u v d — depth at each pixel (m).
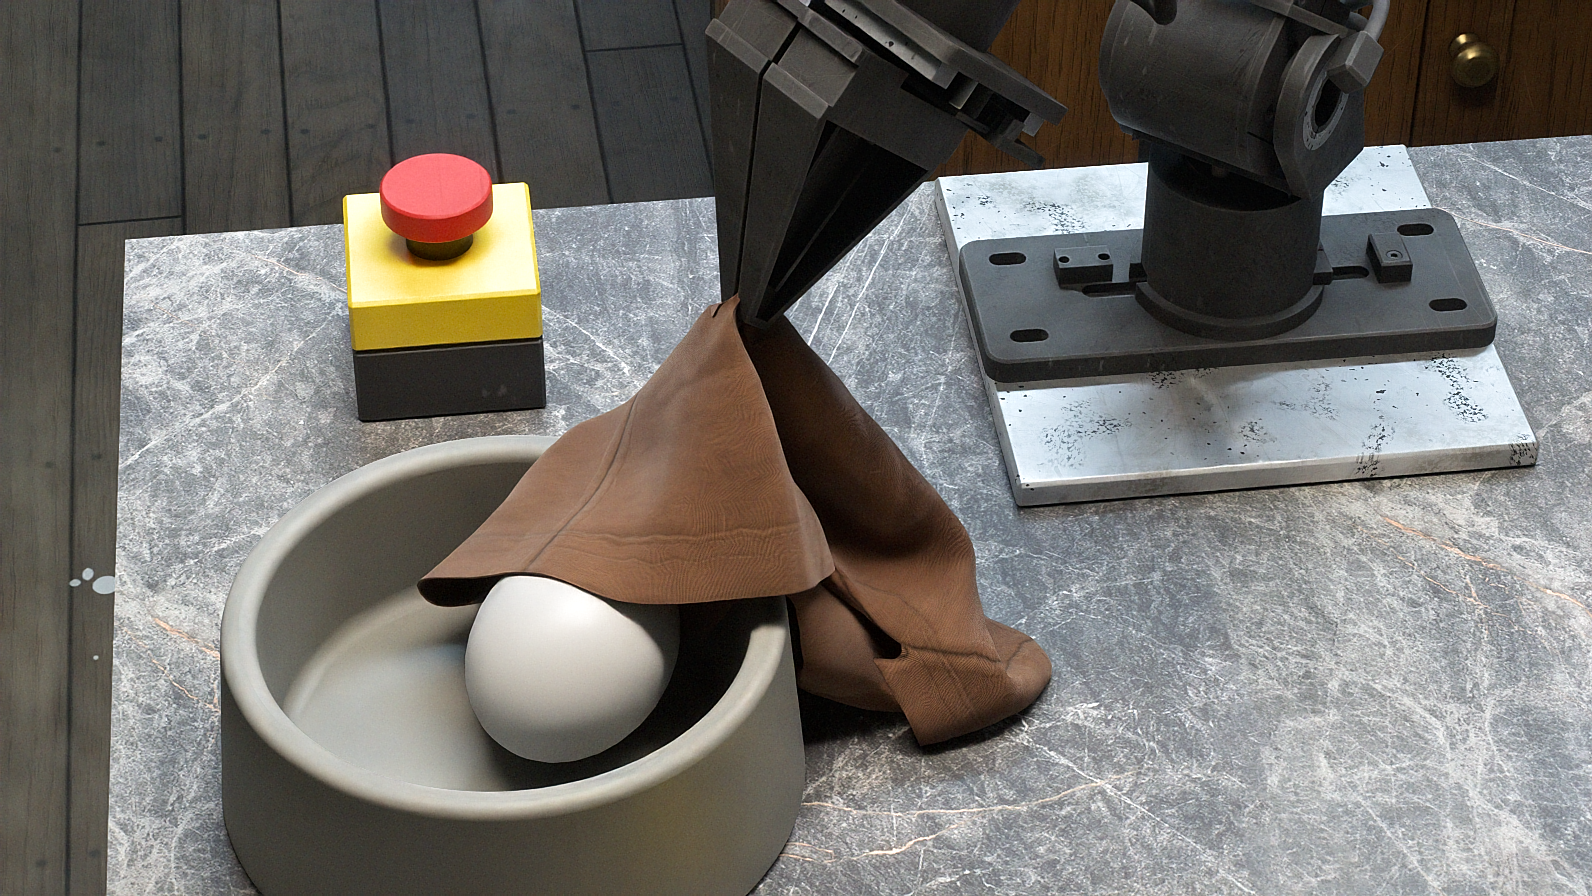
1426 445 1.272
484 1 3.112
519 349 1.287
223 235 1.388
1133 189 1.393
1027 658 1.189
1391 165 1.406
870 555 1.168
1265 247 1.282
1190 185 1.283
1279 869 1.128
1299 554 1.244
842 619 1.147
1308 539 1.251
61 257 2.824
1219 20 1.224
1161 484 1.263
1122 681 1.195
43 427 2.661
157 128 2.962
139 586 1.231
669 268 1.372
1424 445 1.272
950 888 1.122
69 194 2.890
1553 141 1.439
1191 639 1.211
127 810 1.148
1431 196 1.409
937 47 1.010
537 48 3.055
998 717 1.168
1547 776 1.160
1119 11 1.246
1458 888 1.122
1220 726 1.178
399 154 2.933
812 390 1.116
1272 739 1.174
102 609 2.506
